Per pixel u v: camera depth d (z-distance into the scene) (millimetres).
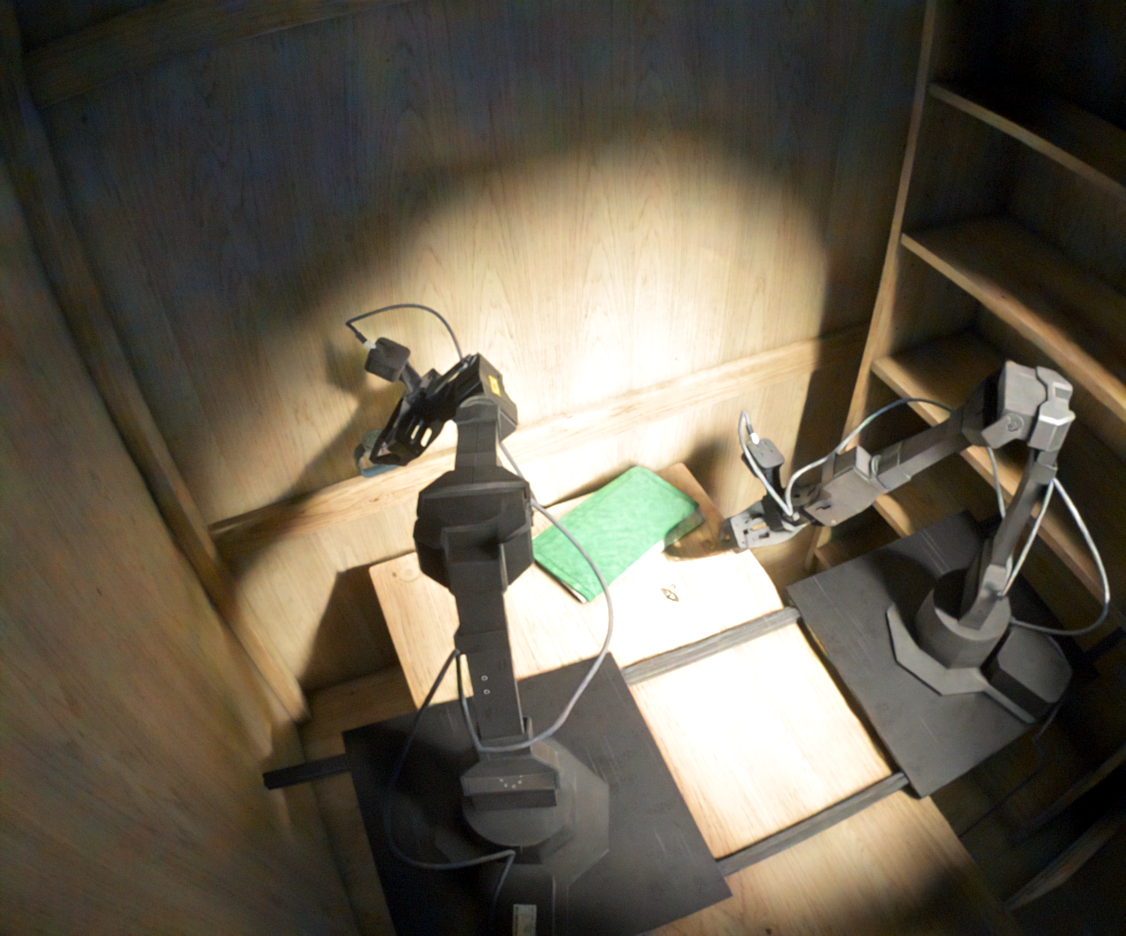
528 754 715
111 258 775
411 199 909
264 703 1195
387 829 587
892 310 1186
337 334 986
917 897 744
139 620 725
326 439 1087
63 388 682
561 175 973
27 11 545
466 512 648
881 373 1235
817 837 823
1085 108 903
